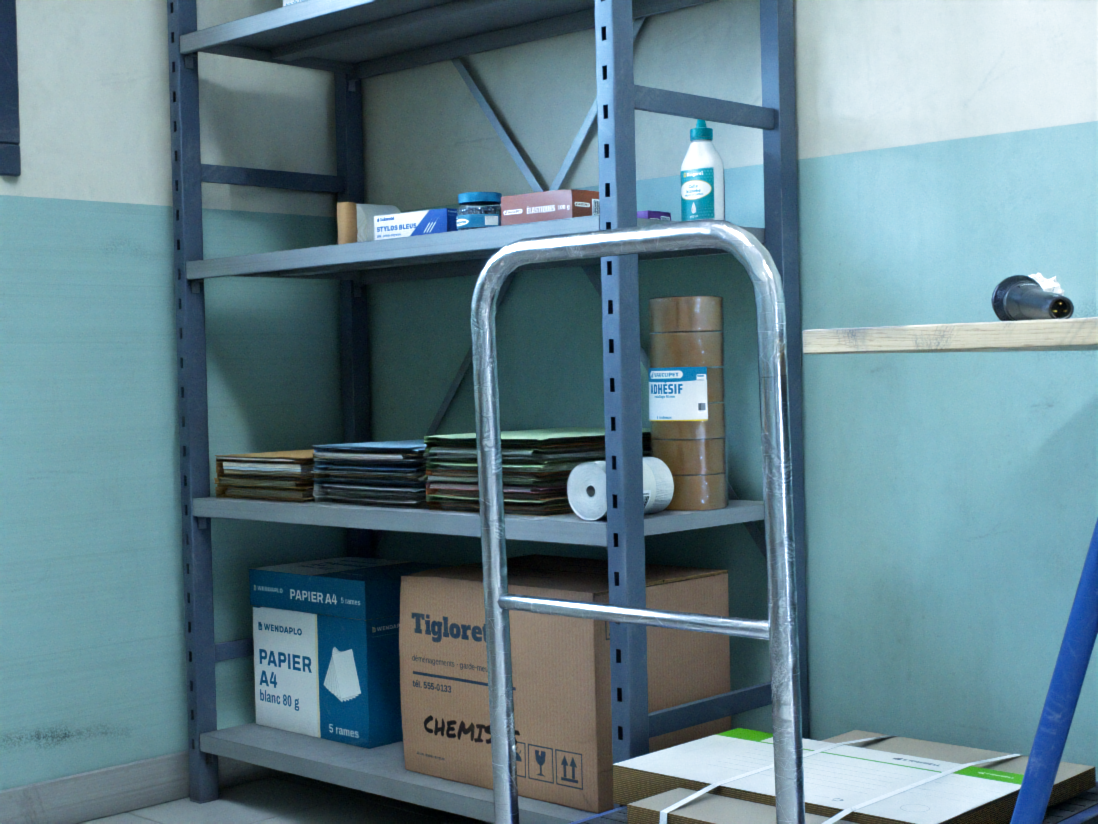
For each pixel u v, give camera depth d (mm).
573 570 2438
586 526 2133
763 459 1504
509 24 2707
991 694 2188
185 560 2769
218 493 2765
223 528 2872
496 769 1775
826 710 2372
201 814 2697
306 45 2780
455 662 2381
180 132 2740
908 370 2260
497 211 2366
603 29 2103
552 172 2715
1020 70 2131
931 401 2237
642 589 2109
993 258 2166
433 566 2782
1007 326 1320
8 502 2575
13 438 2582
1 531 2566
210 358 2853
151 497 2765
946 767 1933
